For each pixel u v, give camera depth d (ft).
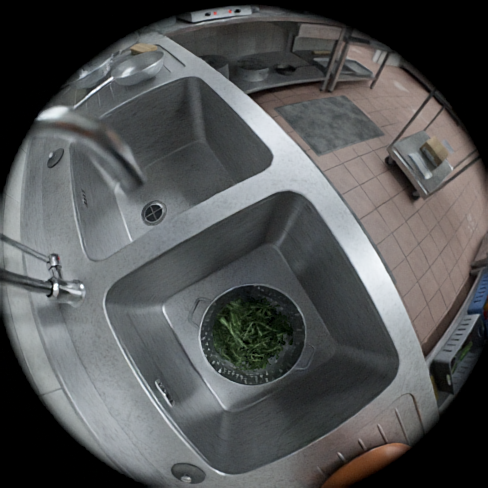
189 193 2.375
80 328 1.040
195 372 1.890
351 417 0.986
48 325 0.856
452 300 4.114
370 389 1.139
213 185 2.408
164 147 2.355
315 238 1.471
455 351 2.673
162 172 2.432
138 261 1.155
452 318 3.993
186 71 1.596
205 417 1.392
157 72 1.541
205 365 1.975
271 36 4.513
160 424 0.939
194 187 2.395
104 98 1.545
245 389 1.932
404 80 6.762
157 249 1.176
